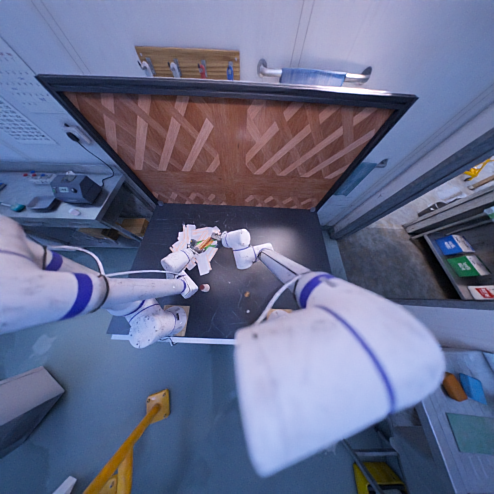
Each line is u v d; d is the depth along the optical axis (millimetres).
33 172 996
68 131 806
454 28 477
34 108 725
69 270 313
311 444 92
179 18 479
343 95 517
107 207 1008
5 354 1274
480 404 576
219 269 1002
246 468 1035
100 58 567
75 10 465
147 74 564
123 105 589
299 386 102
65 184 886
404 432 698
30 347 1306
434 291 1677
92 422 1109
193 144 745
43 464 1003
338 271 1750
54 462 1009
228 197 1158
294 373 107
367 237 1987
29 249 241
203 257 1015
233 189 1067
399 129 784
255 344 133
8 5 456
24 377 1103
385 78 600
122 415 1134
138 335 570
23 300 184
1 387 986
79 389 1192
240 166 870
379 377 104
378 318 134
